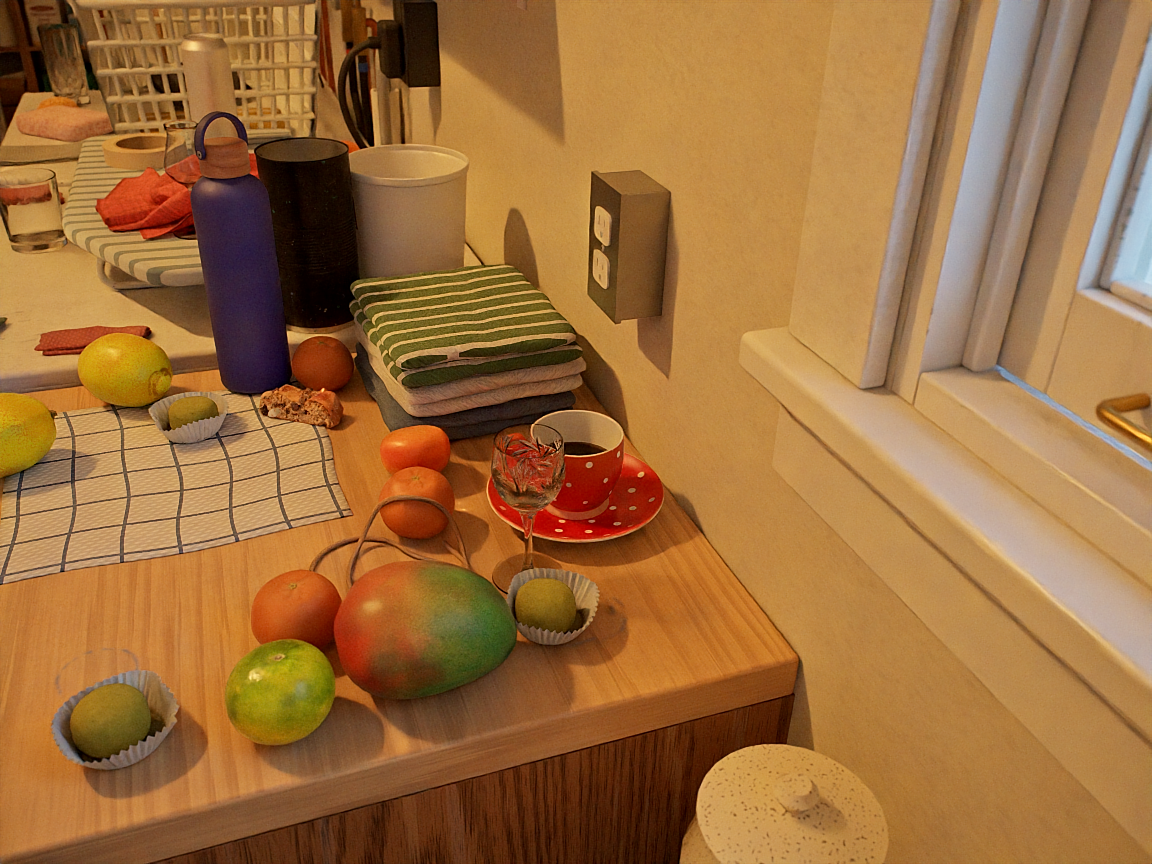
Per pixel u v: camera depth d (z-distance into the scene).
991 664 0.533
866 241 0.576
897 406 0.591
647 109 0.871
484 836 0.730
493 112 1.318
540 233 1.206
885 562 0.609
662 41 0.824
